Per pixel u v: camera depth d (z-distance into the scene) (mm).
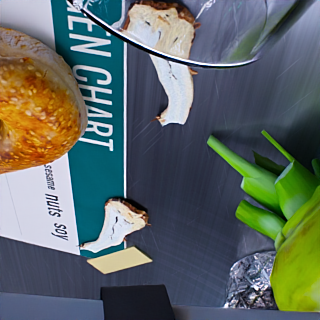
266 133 259
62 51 255
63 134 257
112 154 303
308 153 269
